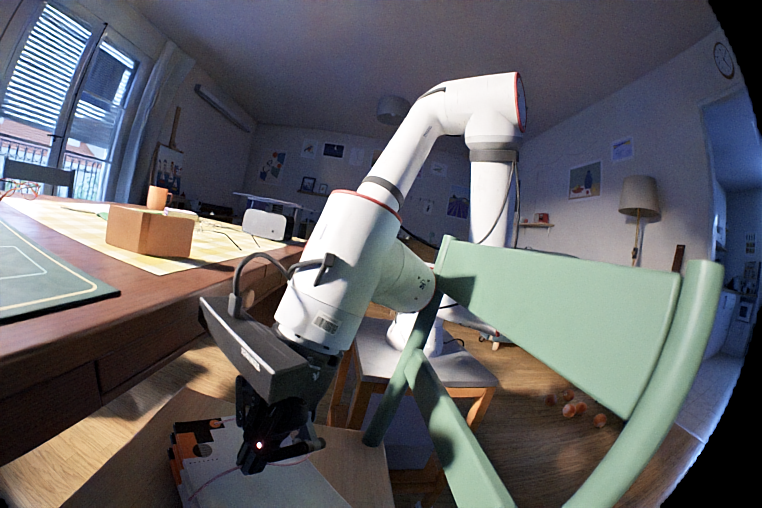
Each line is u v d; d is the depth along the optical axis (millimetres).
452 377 468
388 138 4665
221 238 600
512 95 367
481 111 416
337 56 2444
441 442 195
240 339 168
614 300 94
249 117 4671
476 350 1879
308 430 194
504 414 1013
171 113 2696
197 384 973
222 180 4247
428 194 4669
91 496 120
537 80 1901
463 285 286
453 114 461
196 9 1802
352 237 230
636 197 1088
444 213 4629
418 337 368
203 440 243
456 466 156
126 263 245
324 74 2856
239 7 1800
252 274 369
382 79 2736
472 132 443
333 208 249
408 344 376
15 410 64
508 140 403
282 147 4978
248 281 358
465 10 1441
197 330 318
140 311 158
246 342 166
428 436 540
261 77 3121
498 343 1882
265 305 1069
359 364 503
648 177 1025
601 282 107
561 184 2380
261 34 2197
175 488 199
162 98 2478
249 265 392
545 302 151
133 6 1617
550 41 1380
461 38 1754
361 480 286
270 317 1066
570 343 115
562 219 2304
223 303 222
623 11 731
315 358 208
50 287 126
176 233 325
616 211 1530
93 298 143
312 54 2472
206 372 1083
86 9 1175
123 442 517
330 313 215
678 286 55
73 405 119
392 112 2919
